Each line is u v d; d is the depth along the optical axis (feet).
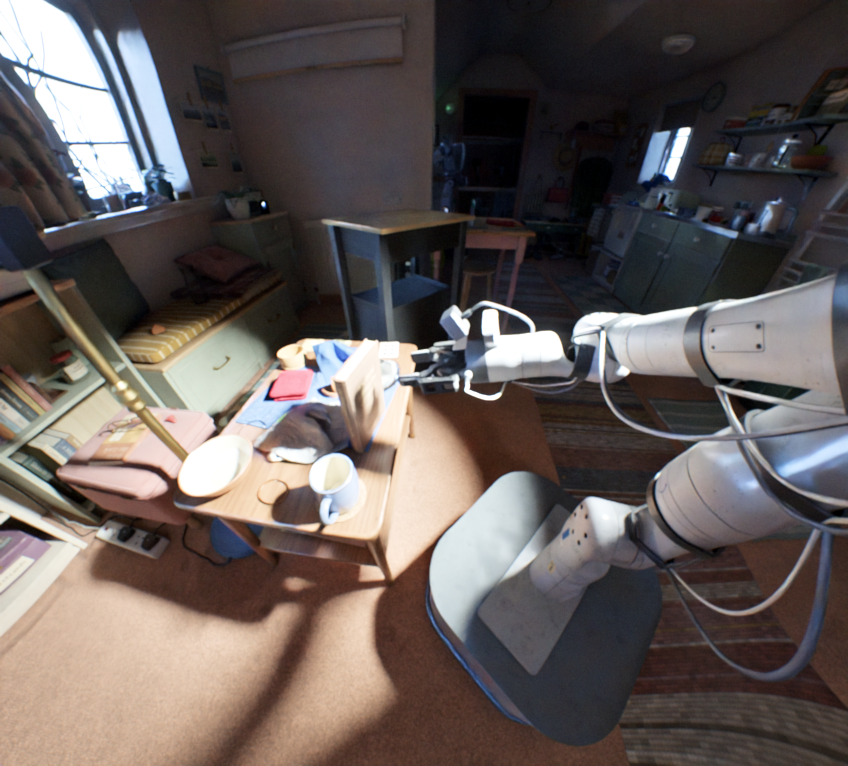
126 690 1.706
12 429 2.093
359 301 3.589
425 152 5.565
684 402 4.579
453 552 1.971
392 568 2.666
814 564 2.342
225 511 1.530
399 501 3.257
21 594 1.978
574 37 6.172
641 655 1.401
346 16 4.114
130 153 4.148
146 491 2.174
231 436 1.803
